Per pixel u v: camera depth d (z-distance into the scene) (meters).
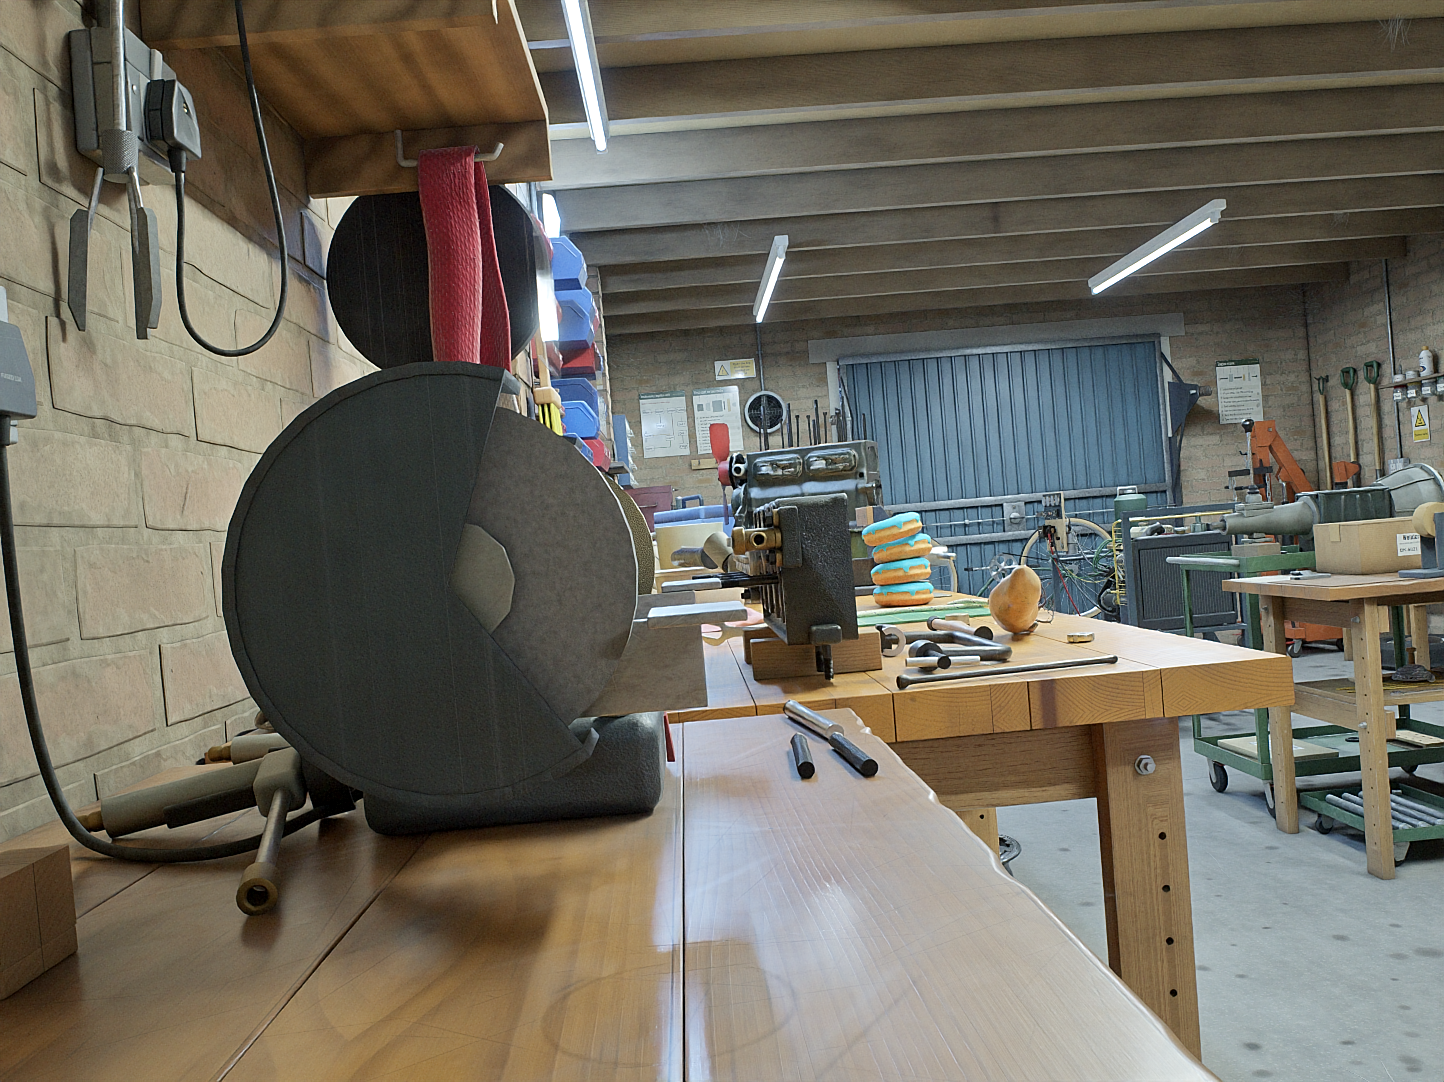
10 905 0.399
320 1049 0.331
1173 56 3.626
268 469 0.465
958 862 0.462
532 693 0.471
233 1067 0.324
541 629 0.485
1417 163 4.880
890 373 7.753
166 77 0.871
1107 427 7.810
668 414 7.712
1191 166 4.846
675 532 2.414
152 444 0.897
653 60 3.538
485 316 1.352
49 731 0.715
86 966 0.420
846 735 0.766
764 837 0.526
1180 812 1.058
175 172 0.847
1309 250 6.696
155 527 0.888
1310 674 6.406
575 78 3.561
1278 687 0.955
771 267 5.532
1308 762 3.617
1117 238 6.050
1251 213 5.465
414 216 1.374
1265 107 4.246
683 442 7.718
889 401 7.755
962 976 0.347
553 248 2.981
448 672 0.470
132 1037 0.350
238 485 1.064
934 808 0.553
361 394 0.467
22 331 0.721
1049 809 4.006
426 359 1.376
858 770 0.653
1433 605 6.754
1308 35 3.641
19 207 0.729
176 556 0.922
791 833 0.529
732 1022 0.328
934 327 7.774
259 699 0.466
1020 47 3.609
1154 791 1.057
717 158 4.178
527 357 2.425
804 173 4.789
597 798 0.581
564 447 0.484
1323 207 5.477
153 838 0.626
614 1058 0.311
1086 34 3.600
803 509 1.024
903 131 4.200
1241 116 4.244
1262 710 3.614
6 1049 0.348
